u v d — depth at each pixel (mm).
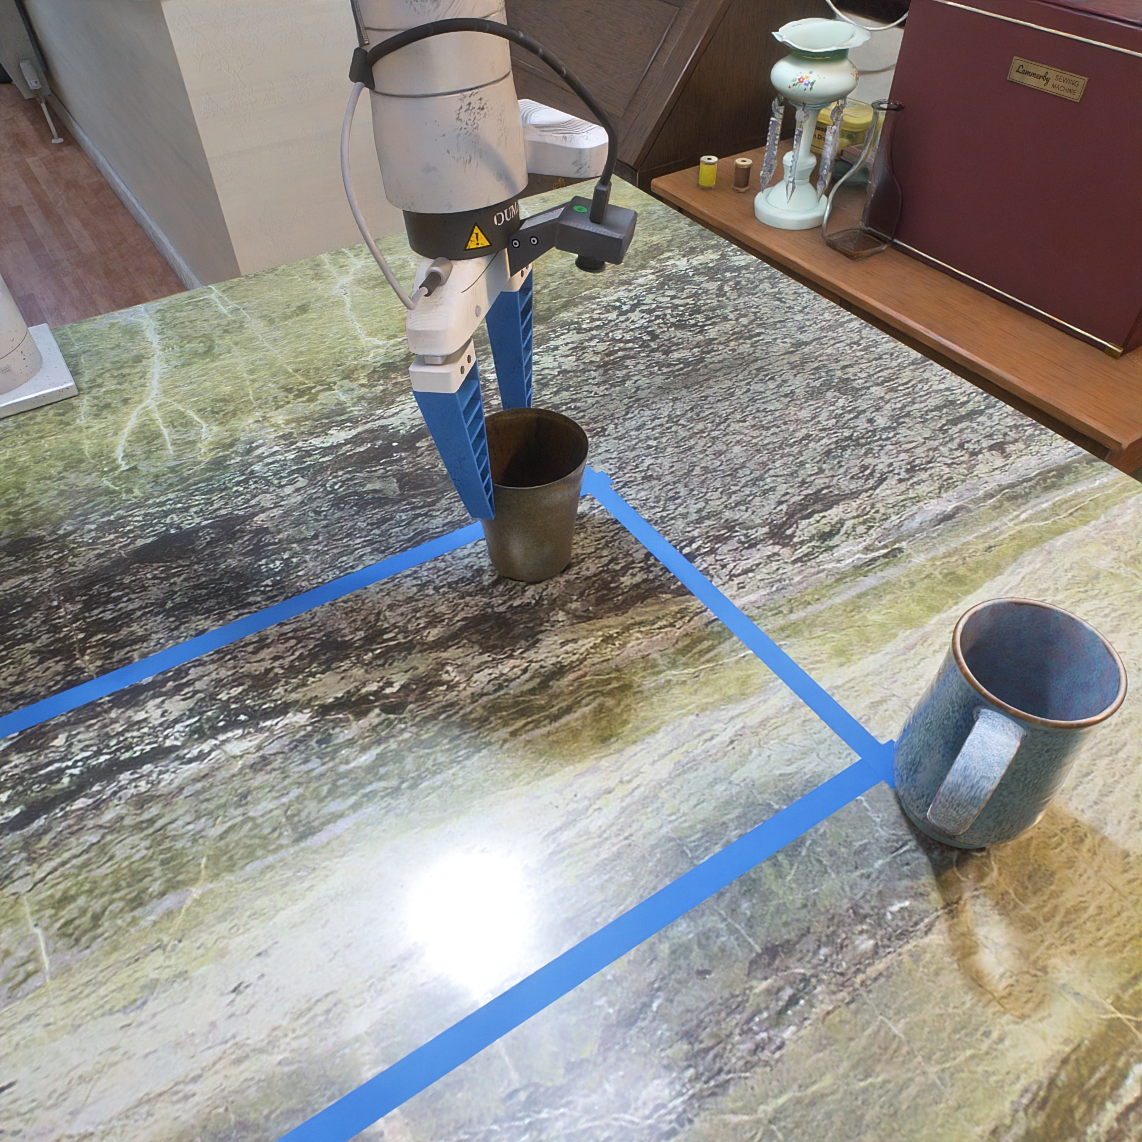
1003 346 1131
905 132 1224
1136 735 528
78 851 481
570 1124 390
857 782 507
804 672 562
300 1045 413
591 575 623
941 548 639
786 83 1230
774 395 774
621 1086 400
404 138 414
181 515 671
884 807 496
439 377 449
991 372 1102
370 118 2013
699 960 438
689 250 964
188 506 678
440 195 427
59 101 3641
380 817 494
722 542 645
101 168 3307
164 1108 395
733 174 1514
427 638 584
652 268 936
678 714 541
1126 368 1094
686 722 537
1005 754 368
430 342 441
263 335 849
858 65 1605
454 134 410
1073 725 379
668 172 1590
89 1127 390
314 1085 401
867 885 464
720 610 599
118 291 2756
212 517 669
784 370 801
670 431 739
